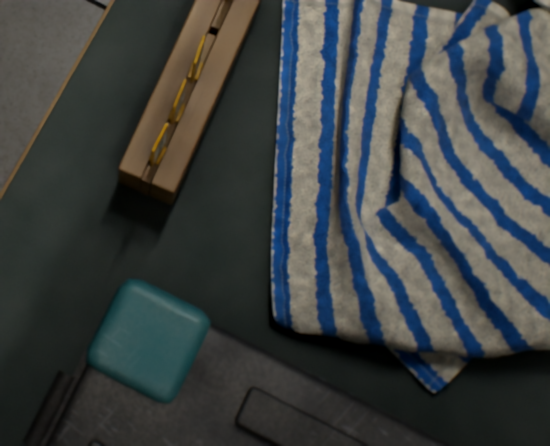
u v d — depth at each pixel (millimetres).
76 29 1761
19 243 862
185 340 622
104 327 626
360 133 874
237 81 900
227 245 862
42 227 866
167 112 845
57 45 1753
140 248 862
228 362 623
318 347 841
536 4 919
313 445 607
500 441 822
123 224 867
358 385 833
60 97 896
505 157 878
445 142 868
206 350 625
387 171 875
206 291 852
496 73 860
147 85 898
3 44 1753
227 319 847
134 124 889
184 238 864
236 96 896
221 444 611
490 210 860
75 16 1767
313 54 902
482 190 867
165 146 838
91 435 612
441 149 866
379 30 902
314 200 867
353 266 827
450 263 839
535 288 826
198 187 875
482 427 825
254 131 888
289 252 857
